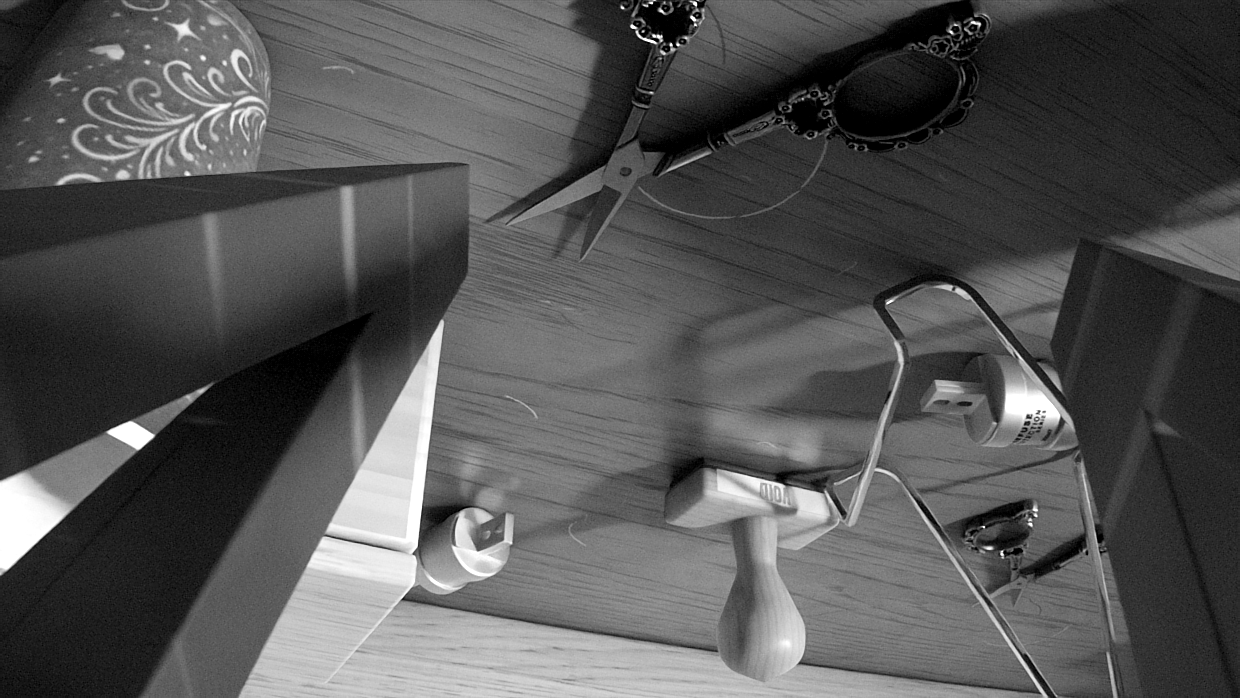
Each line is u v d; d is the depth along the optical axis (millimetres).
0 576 56
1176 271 65
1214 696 53
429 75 219
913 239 265
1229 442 55
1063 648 572
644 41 212
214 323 52
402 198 73
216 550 58
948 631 538
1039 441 301
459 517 391
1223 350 56
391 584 246
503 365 317
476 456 367
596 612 506
